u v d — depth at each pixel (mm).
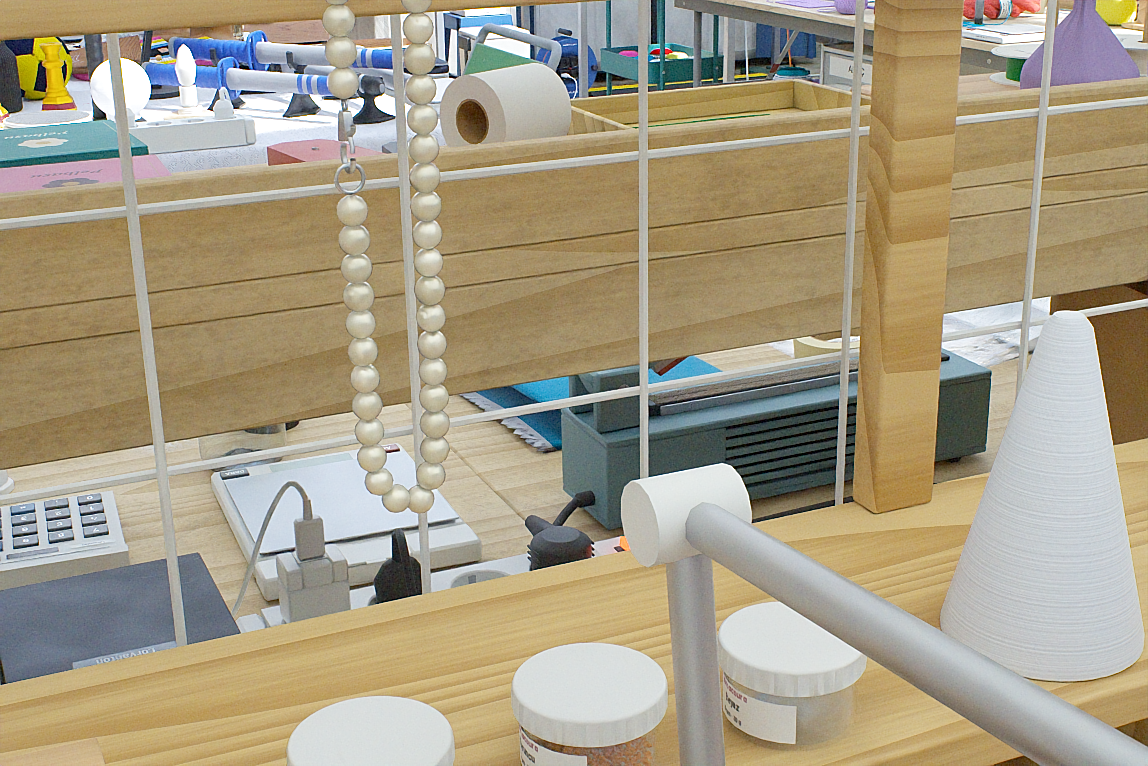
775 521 653
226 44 2816
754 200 736
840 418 704
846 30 4135
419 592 928
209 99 2970
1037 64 871
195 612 814
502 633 567
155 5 461
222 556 1091
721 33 7827
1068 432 517
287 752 443
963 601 546
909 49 594
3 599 832
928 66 599
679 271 731
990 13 3903
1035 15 3993
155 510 1167
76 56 3321
